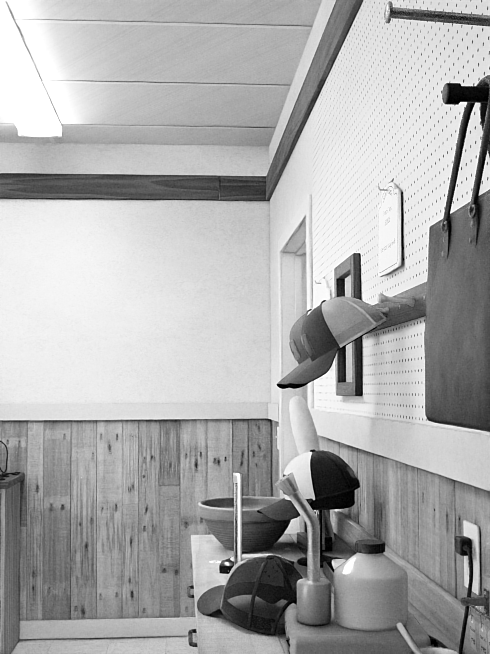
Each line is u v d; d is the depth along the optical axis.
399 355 1.939
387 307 1.975
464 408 1.049
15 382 4.622
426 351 1.219
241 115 4.275
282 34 3.296
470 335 1.029
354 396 2.445
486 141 1.047
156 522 4.627
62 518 4.590
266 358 4.736
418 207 1.782
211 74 3.713
